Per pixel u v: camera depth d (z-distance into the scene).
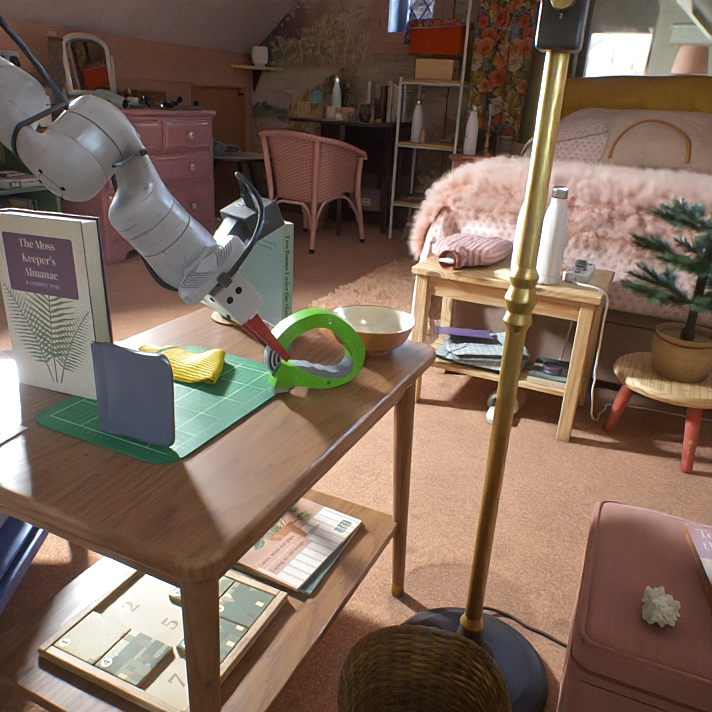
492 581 1.320
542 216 0.811
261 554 1.075
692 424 1.728
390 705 0.907
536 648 1.163
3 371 1.213
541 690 1.050
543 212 0.810
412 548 1.404
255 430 0.790
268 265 1.005
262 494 0.665
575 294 1.734
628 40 3.593
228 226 0.763
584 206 2.023
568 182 2.072
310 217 3.929
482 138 3.776
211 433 0.771
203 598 0.620
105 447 0.734
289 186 3.986
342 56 4.689
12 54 3.279
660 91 3.477
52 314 0.815
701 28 3.430
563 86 0.757
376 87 4.649
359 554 1.105
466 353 2.042
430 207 2.234
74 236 0.760
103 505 0.634
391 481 1.645
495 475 0.946
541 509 1.565
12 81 0.609
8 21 3.236
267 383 0.912
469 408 2.062
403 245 4.311
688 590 0.792
